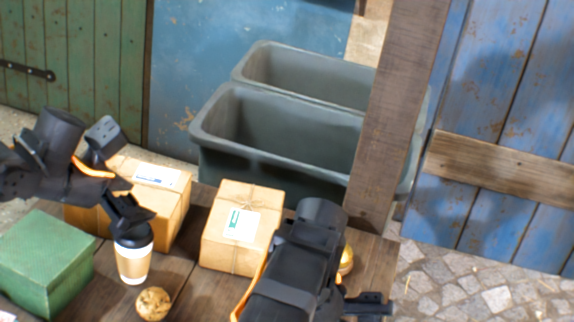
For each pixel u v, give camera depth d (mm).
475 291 2412
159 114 2709
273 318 510
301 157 1691
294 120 1639
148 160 2776
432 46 1040
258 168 1439
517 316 2330
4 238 983
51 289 939
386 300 1129
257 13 2347
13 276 945
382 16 2226
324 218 739
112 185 967
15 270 935
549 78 1016
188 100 2631
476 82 1050
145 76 2629
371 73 1824
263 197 1200
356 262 1198
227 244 1091
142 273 1057
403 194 1362
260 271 682
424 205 1204
